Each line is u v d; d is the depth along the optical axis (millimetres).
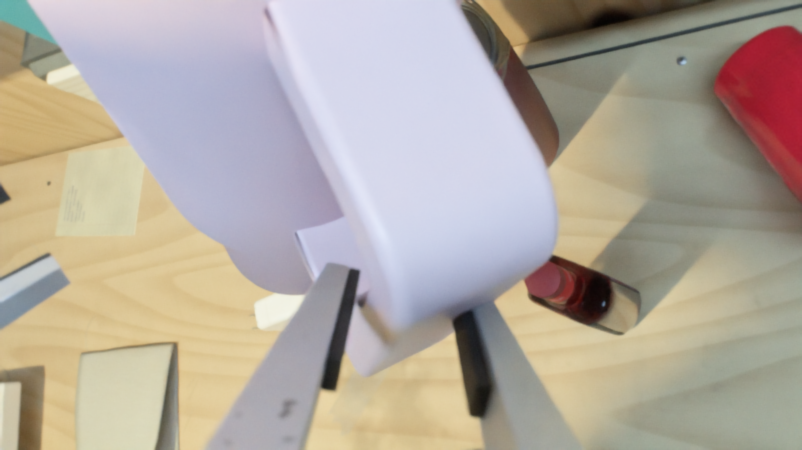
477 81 73
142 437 664
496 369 75
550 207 72
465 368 82
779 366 413
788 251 422
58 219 846
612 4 491
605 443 457
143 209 762
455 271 70
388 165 68
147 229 752
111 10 75
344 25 73
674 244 458
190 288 697
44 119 758
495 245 71
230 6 72
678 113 473
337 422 573
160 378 671
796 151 371
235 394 638
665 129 476
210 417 649
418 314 72
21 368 829
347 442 564
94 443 721
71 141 842
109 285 768
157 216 747
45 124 776
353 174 68
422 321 76
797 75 374
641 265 467
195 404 663
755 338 422
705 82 468
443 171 69
